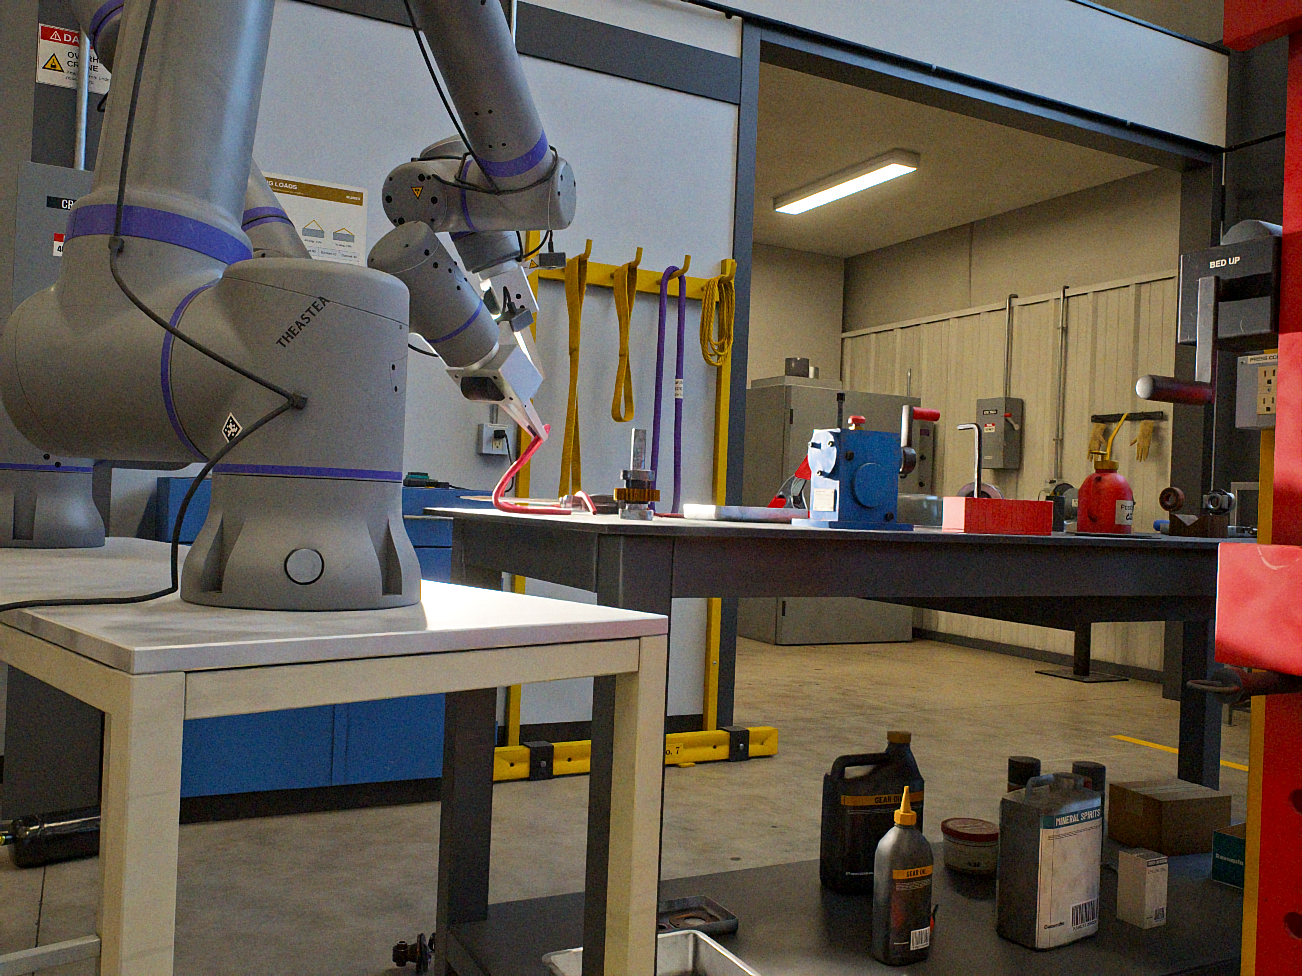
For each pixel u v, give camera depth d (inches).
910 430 61.15
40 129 111.63
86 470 61.92
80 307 36.64
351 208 141.49
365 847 109.69
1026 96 193.47
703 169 165.41
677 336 157.05
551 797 130.87
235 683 26.93
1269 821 42.95
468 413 149.04
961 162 251.12
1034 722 191.33
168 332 35.73
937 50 186.09
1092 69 203.22
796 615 284.11
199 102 38.87
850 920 74.37
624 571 50.00
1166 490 84.15
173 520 112.12
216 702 26.61
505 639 32.51
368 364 35.79
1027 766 89.16
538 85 153.10
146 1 39.09
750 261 168.69
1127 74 207.55
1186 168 221.87
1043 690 227.28
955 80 187.18
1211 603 75.33
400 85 144.23
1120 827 95.07
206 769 113.86
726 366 165.85
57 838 100.20
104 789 73.00
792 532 52.28
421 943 81.06
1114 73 205.92
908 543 57.56
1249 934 63.26
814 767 151.49
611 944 36.93
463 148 64.74
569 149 155.36
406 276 57.24
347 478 35.36
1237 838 84.41
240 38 40.19
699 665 166.13
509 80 53.19
